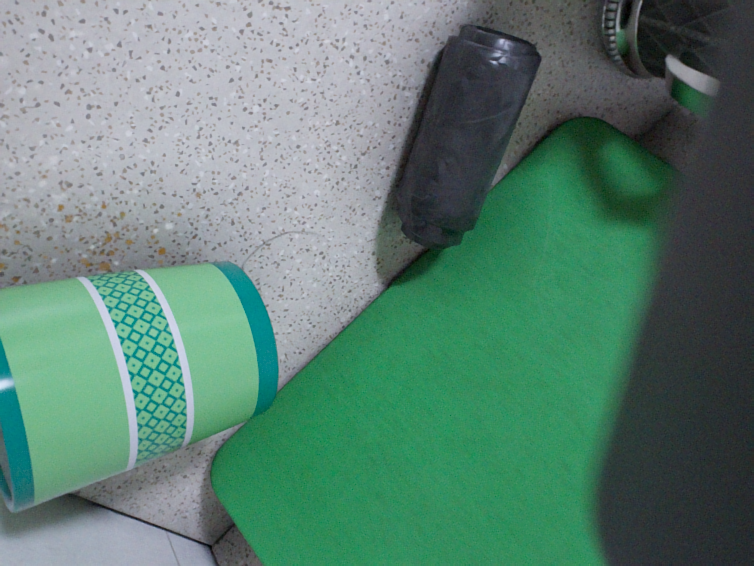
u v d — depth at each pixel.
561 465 0.374
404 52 0.362
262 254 0.383
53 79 0.290
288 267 0.396
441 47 0.372
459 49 0.347
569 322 0.397
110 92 0.302
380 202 0.405
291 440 0.424
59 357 0.270
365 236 0.412
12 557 0.338
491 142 0.361
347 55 0.347
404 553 0.383
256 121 0.341
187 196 0.344
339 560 0.393
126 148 0.318
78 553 0.377
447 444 0.395
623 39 0.406
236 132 0.339
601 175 0.419
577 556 0.358
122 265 0.346
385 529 0.390
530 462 0.379
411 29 0.358
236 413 0.321
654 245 0.397
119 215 0.332
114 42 0.293
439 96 0.360
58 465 0.274
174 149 0.329
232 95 0.329
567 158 0.429
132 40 0.296
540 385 0.390
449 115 0.357
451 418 0.399
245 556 0.468
